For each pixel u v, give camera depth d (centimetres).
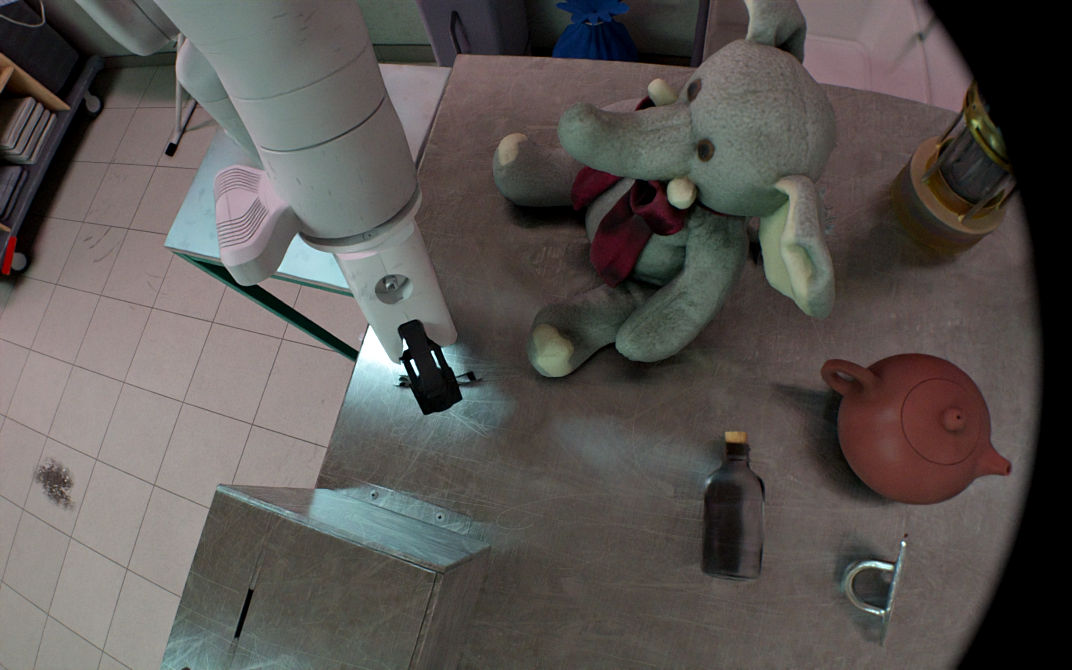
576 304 40.4
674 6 138.6
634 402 41.0
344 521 32.1
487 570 40.7
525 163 43.6
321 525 29.6
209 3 17.8
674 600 36.6
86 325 204.3
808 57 99.6
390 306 30.2
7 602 182.1
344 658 27.3
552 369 39.5
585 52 135.4
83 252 216.1
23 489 192.9
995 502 31.6
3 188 208.3
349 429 46.9
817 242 23.3
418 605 27.0
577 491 40.4
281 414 169.5
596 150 29.1
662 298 35.9
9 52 189.3
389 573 27.9
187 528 168.4
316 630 28.1
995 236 35.7
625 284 39.4
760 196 26.9
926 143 35.7
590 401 41.9
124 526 175.4
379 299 29.8
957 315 35.5
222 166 74.0
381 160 25.1
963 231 33.5
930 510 33.1
